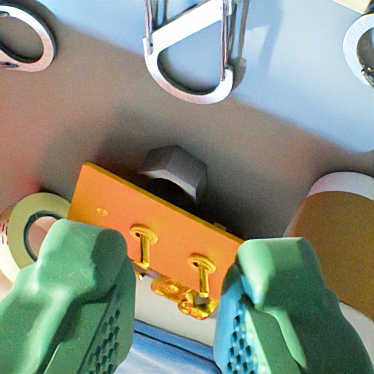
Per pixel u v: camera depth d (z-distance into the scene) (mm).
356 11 263
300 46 286
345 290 279
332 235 298
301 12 273
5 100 383
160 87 333
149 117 352
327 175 332
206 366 504
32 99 374
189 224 365
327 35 277
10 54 347
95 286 132
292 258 137
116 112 358
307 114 313
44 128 389
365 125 305
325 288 143
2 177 444
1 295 570
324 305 138
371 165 322
